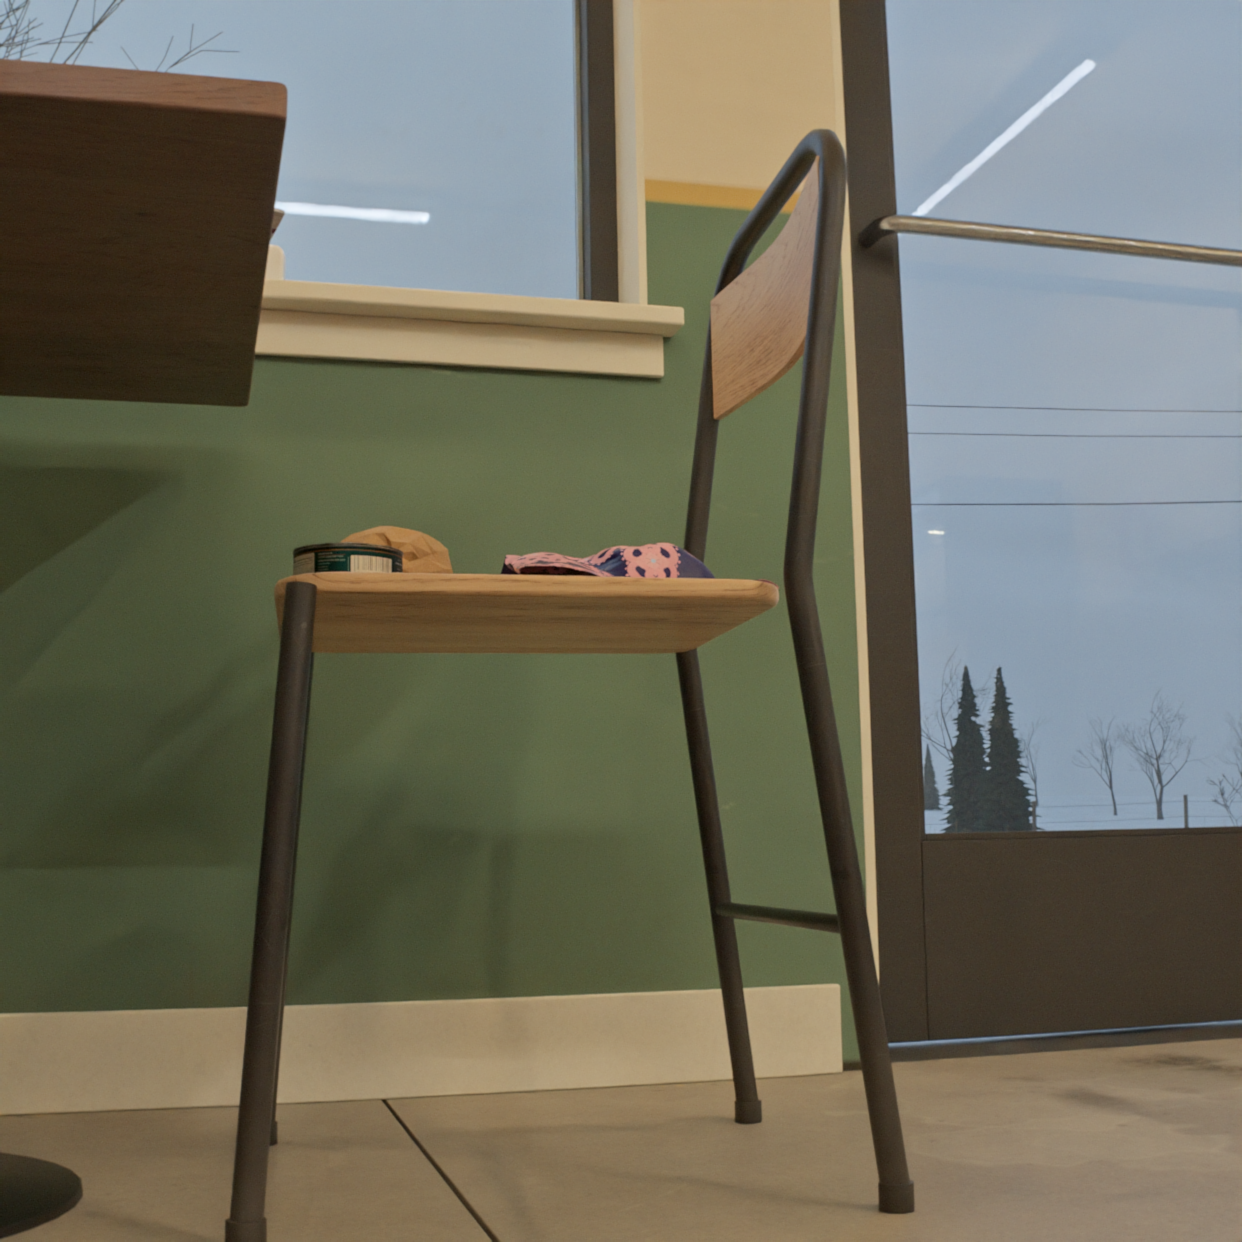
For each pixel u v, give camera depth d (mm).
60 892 1616
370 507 1753
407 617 1241
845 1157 1306
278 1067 1411
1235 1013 2084
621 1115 1539
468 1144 1397
